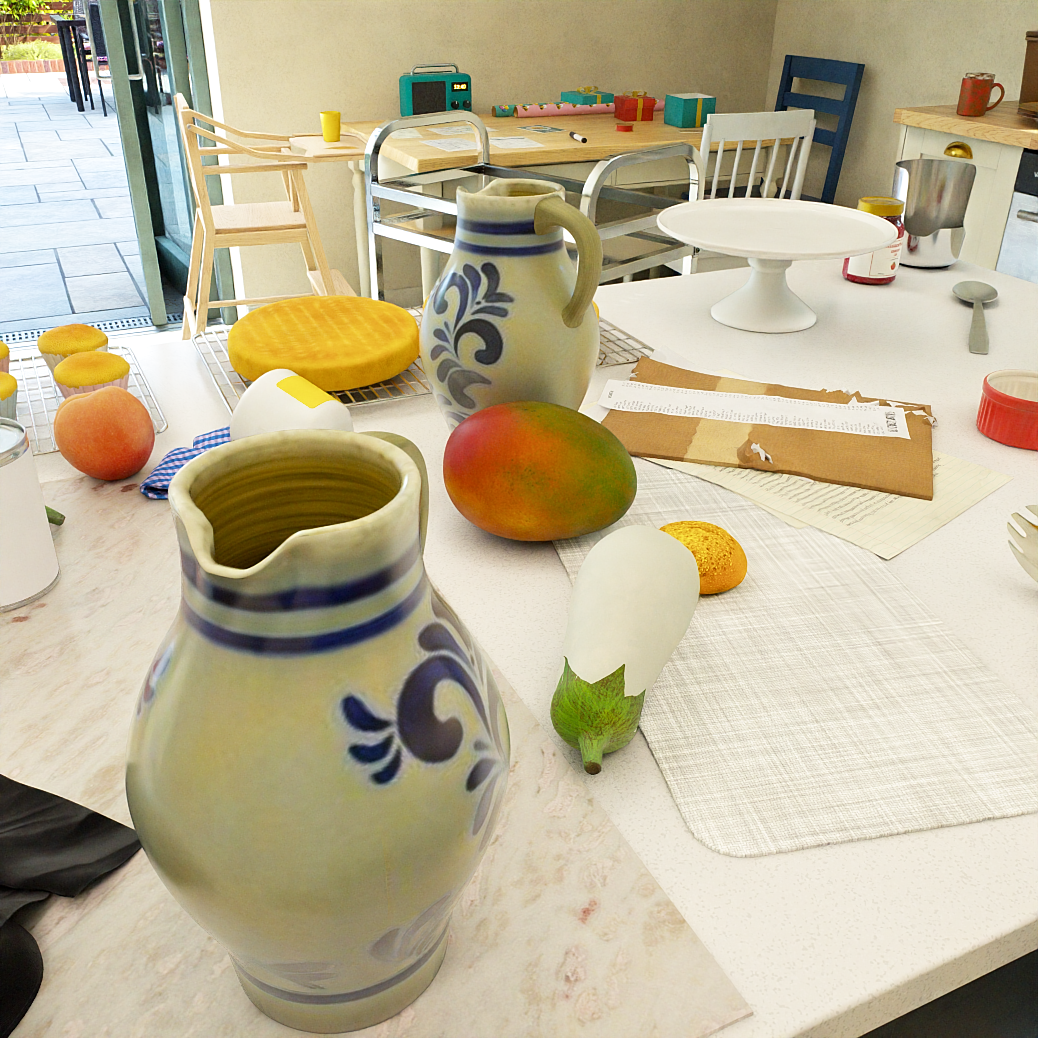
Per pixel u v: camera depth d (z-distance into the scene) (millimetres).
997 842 529
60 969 456
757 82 4383
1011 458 932
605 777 568
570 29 3938
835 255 1115
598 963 461
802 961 466
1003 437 955
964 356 1166
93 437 825
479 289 790
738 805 548
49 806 541
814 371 1121
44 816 534
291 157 3043
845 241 1185
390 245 4014
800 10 4147
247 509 393
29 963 447
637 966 460
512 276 786
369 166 2805
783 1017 441
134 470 862
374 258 2927
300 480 398
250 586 329
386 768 349
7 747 582
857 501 851
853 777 567
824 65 3965
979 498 862
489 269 788
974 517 834
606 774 571
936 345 1198
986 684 640
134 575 742
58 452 895
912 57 3693
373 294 2987
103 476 852
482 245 787
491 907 488
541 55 3935
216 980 452
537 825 533
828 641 679
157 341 3904
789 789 559
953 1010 865
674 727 602
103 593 721
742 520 822
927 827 536
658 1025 435
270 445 387
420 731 357
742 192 4174
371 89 3725
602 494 743
